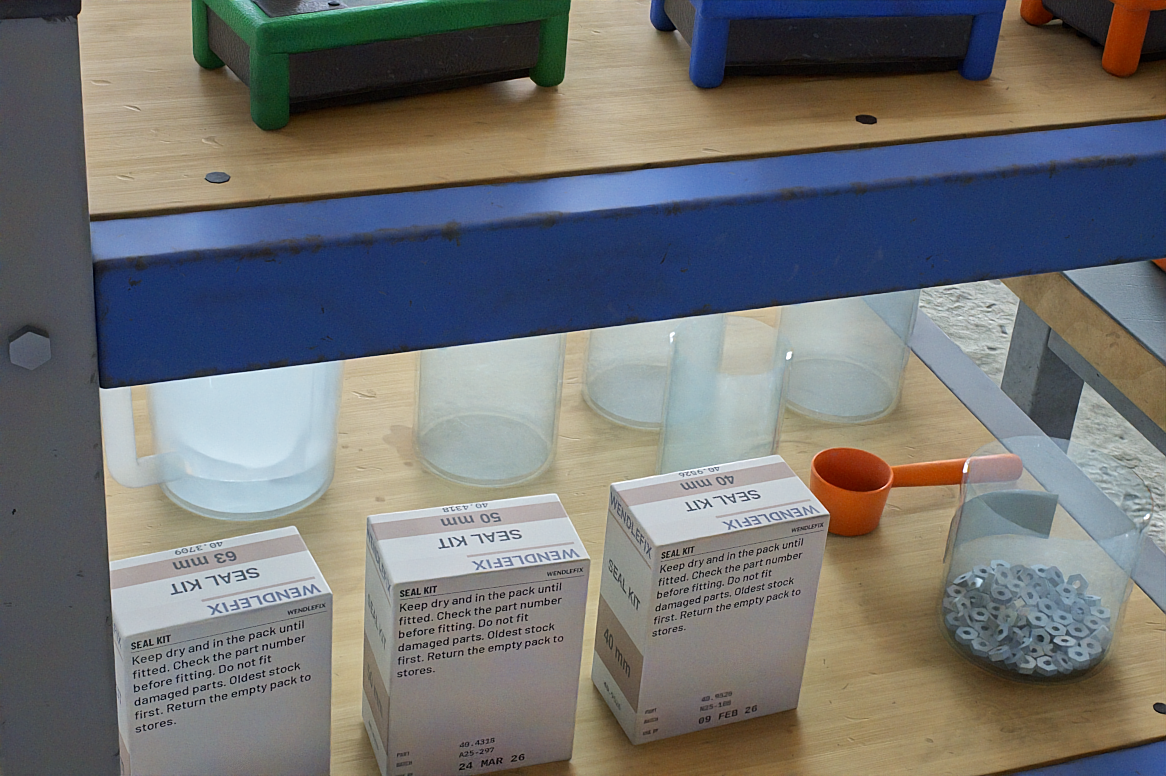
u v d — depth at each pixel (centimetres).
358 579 99.7
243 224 61.8
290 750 84.0
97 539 63.5
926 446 114.2
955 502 109.6
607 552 90.3
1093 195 71.6
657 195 65.8
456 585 82.5
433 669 84.5
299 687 82.4
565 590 84.4
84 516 62.9
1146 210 72.9
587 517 105.7
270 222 62.0
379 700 86.6
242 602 79.7
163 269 59.9
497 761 88.4
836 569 103.5
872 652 98.0
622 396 116.2
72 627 64.9
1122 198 72.2
